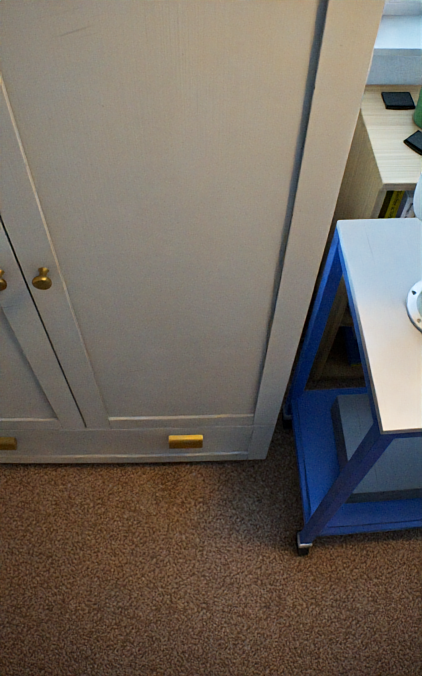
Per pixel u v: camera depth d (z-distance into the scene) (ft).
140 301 3.527
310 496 5.154
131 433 5.193
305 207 2.842
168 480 5.999
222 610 5.293
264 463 6.062
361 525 5.040
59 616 5.297
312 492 5.173
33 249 3.076
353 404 5.267
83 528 5.751
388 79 4.468
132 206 2.858
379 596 5.294
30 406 4.762
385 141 4.097
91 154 2.581
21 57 2.170
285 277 3.308
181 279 3.351
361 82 2.252
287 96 2.338
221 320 3.712
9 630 5.231
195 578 5.462
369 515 5.036
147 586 5.434
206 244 3.101
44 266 3.197
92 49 2.153
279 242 3.094
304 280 3.334
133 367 4.212
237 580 5.438
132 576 5.488
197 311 3.624
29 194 2.743
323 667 4.983
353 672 4.946
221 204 2.855
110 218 2.926
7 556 5.609
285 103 2.367
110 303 3.540
